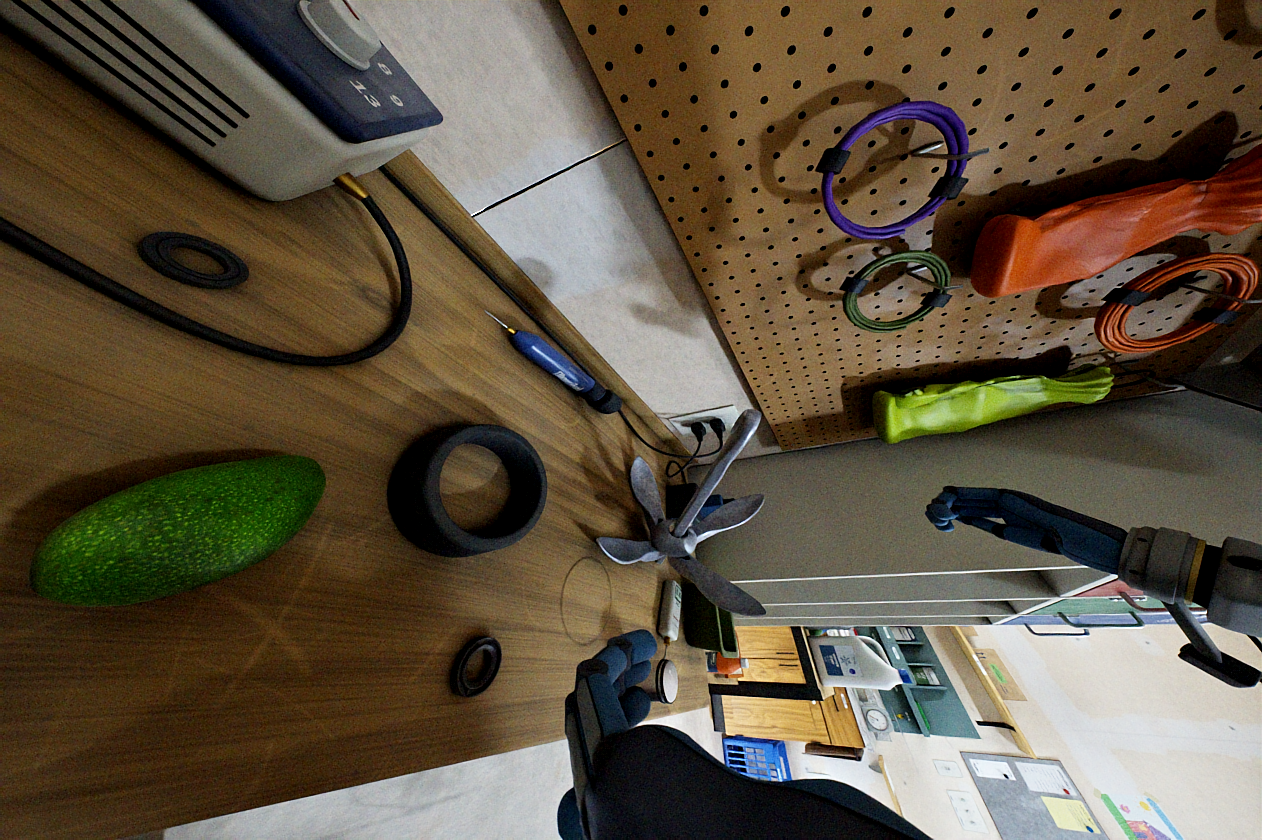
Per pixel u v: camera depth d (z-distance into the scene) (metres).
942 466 0.665
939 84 0.285
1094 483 0.559
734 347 0.529
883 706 2.349
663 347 0.559
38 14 0.154
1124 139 0.311
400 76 0.246
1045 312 0.464
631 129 0.314
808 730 2.079
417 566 0.234
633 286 0.469
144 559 0.112
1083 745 1.960
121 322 0.162
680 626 0.524
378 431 0.245
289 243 0.241
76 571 0.105
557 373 0.452
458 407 0.315
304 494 0.157
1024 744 1.892
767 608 1.183
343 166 0.221
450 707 0.220
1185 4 0.248
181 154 0.206
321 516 0.200
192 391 0.174
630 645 0.164
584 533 0.406
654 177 0.345
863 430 0.706
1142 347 0.431
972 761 2.050
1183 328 0.424
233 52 0.166
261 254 0.223
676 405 0.686
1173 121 0.301
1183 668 2.022
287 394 0.207
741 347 0.529
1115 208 0.326
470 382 0.339
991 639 2.390
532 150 0.346
